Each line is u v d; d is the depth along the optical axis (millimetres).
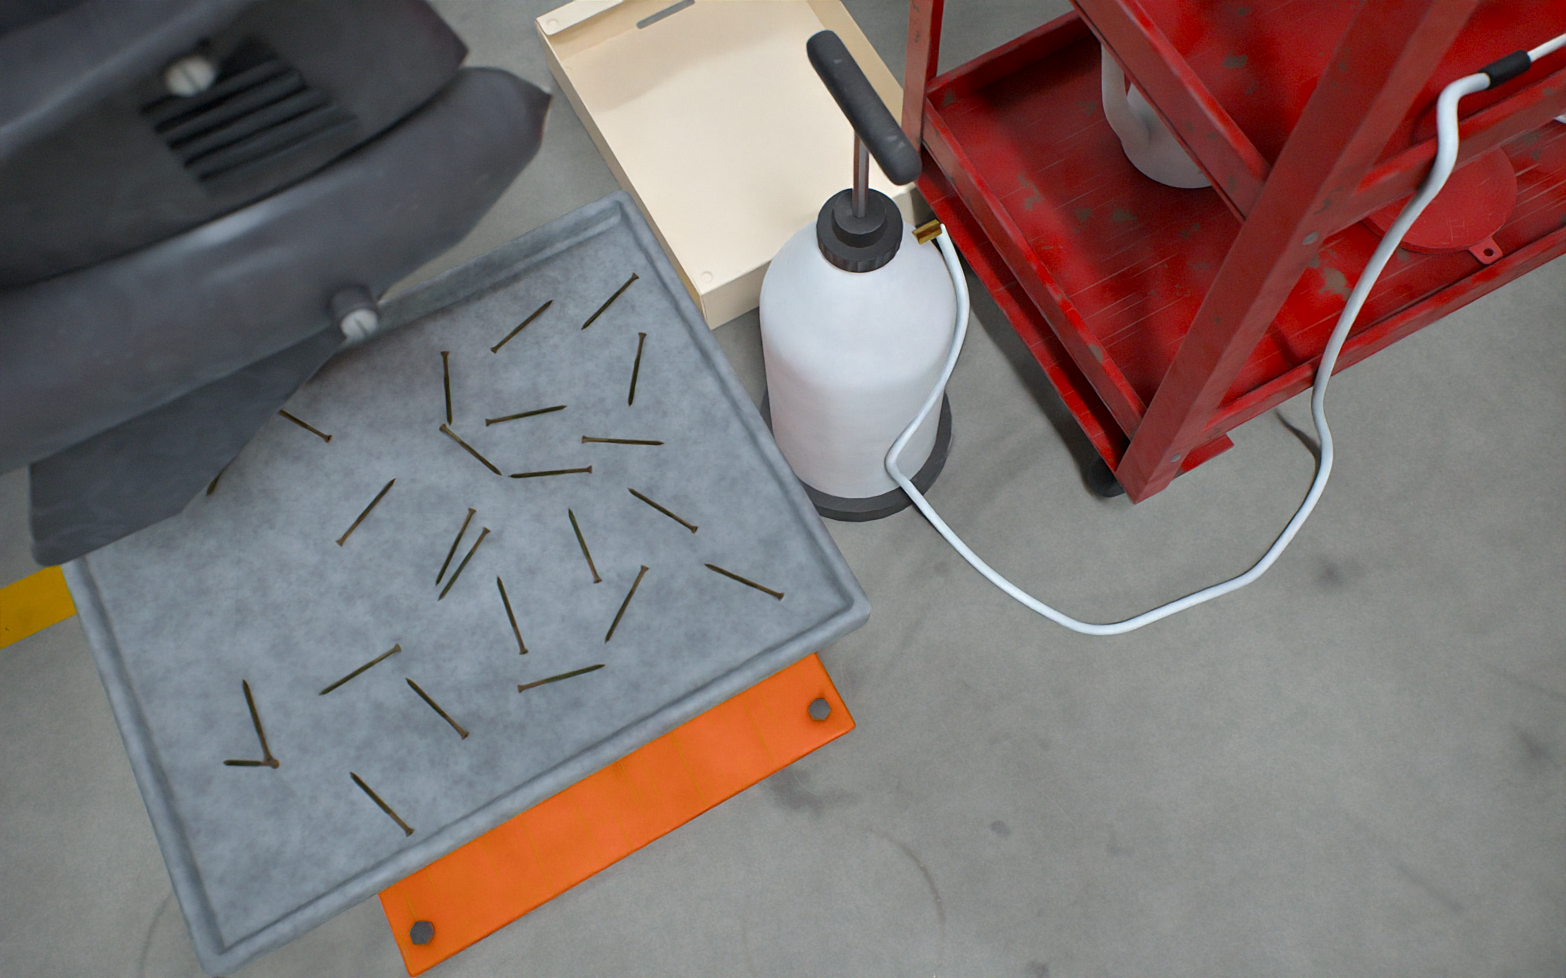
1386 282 1234
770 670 899
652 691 911
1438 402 1406
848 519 1374
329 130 579
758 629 924
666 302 1018
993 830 1265
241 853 882
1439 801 1263
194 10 470
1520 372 1415
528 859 1258
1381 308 1225
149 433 746
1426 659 1311
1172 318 1229
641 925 1245
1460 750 1279
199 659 930
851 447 1235
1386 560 1347
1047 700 1307
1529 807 1260
